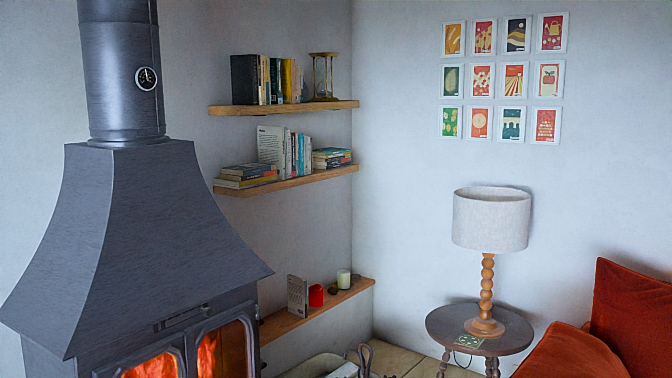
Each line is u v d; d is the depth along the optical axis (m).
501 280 2.524
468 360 2.703
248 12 2.219
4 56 1.505
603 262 1.781
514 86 2.325
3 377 1.601
